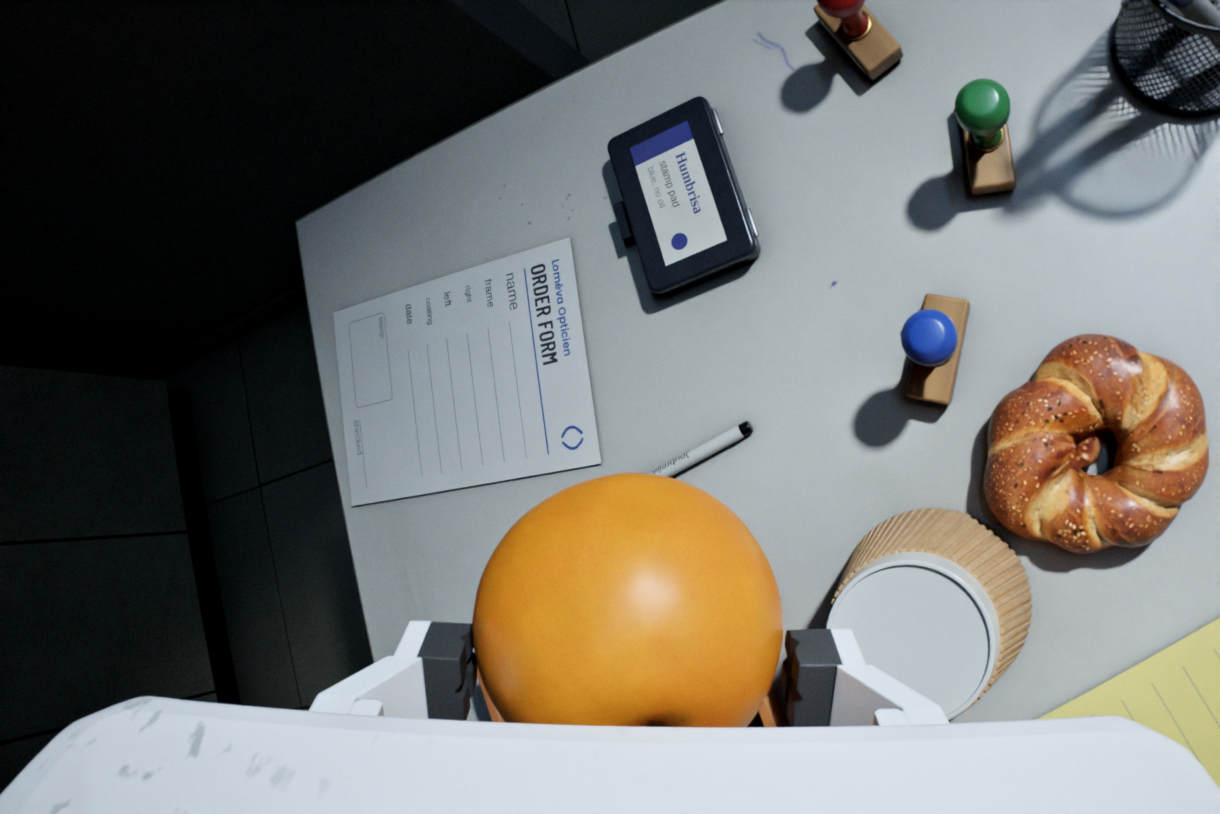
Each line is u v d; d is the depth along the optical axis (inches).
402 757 5.33
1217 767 14.92
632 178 20.67
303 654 64.75
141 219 47.74
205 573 68.69
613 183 21.74
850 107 19.17
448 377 23.49
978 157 17.23
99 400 61.77
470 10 38.24
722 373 20.16
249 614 67.68
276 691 65.92
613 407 21.34
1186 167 15.96
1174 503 14.93
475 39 40.06
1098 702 16.03
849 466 18.72
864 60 18.41
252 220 51.81
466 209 23.71
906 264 18.44
